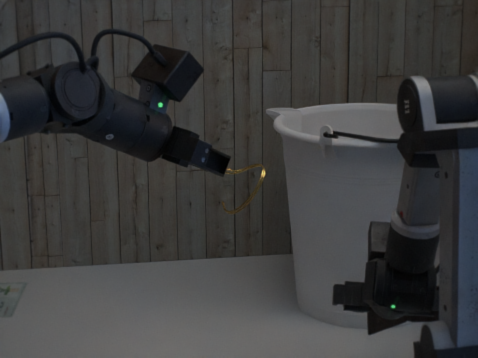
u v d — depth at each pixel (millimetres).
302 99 1885
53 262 1893
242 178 1905
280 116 1675
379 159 1516
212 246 1930
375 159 1516
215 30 1830
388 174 1524
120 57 1817
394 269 1223
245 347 1549
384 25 1872
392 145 1496
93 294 1763
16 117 986
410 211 1173
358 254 1570
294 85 1876
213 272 1862
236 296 1748
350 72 1885
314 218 1589
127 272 1866
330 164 1539
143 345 1559
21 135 1009
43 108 1009
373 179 1526
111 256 1906
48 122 1030
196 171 1889
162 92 1118
